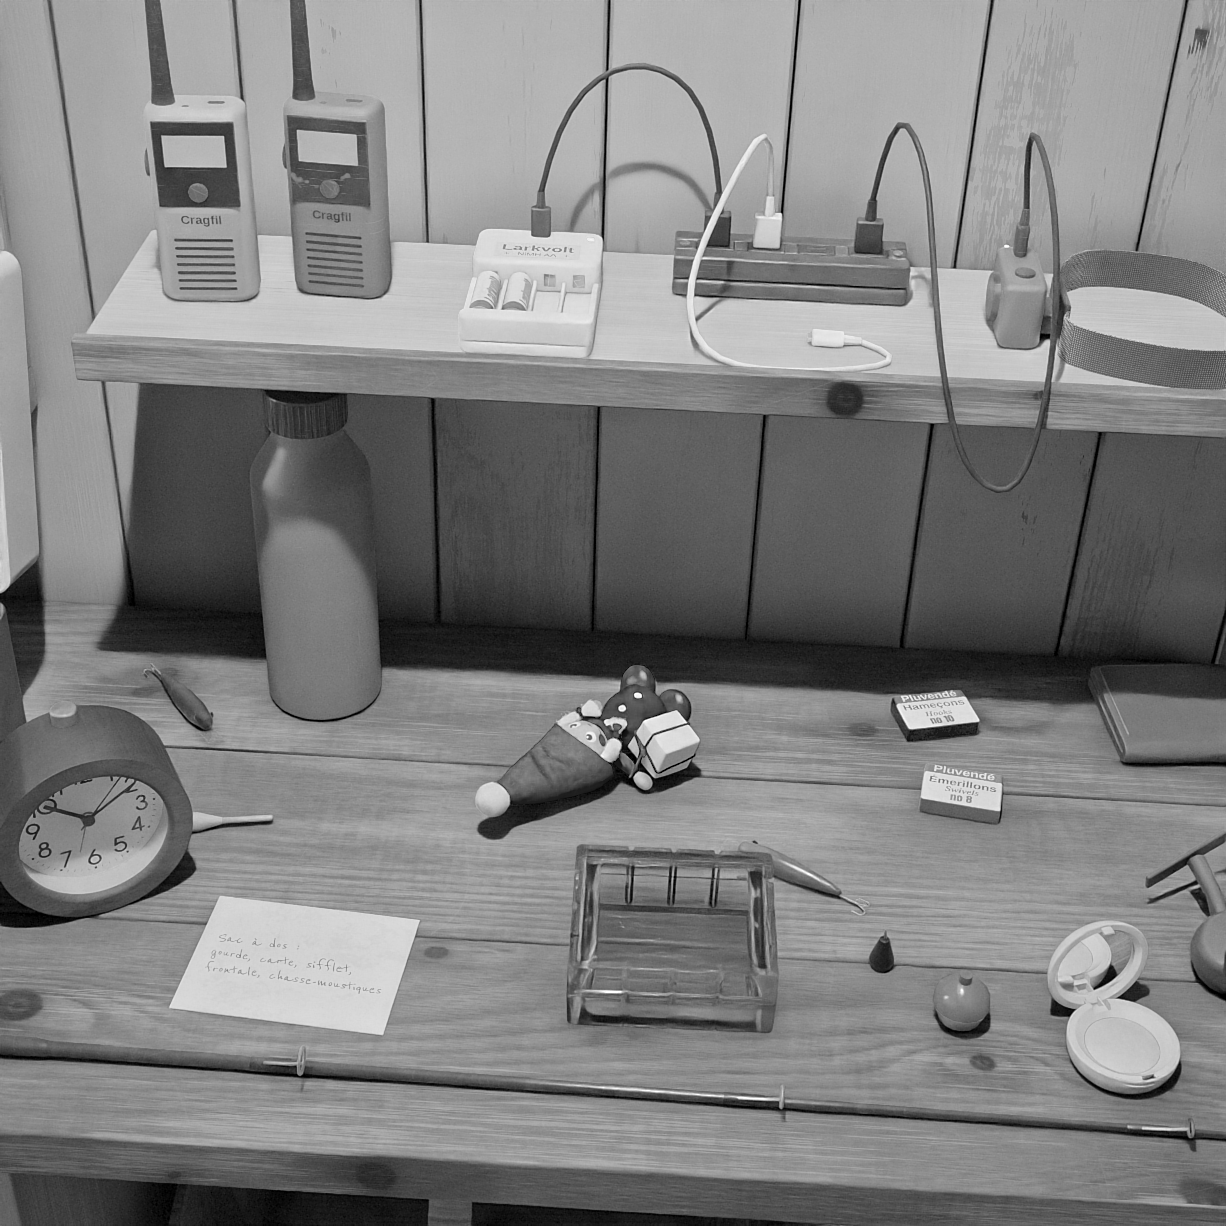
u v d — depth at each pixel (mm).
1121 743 1231
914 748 1240
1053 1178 954
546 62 1113
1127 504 1264
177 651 1305
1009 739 1251
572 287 1102
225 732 1232
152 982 1047
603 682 1290
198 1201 1275
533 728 1245
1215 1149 973
